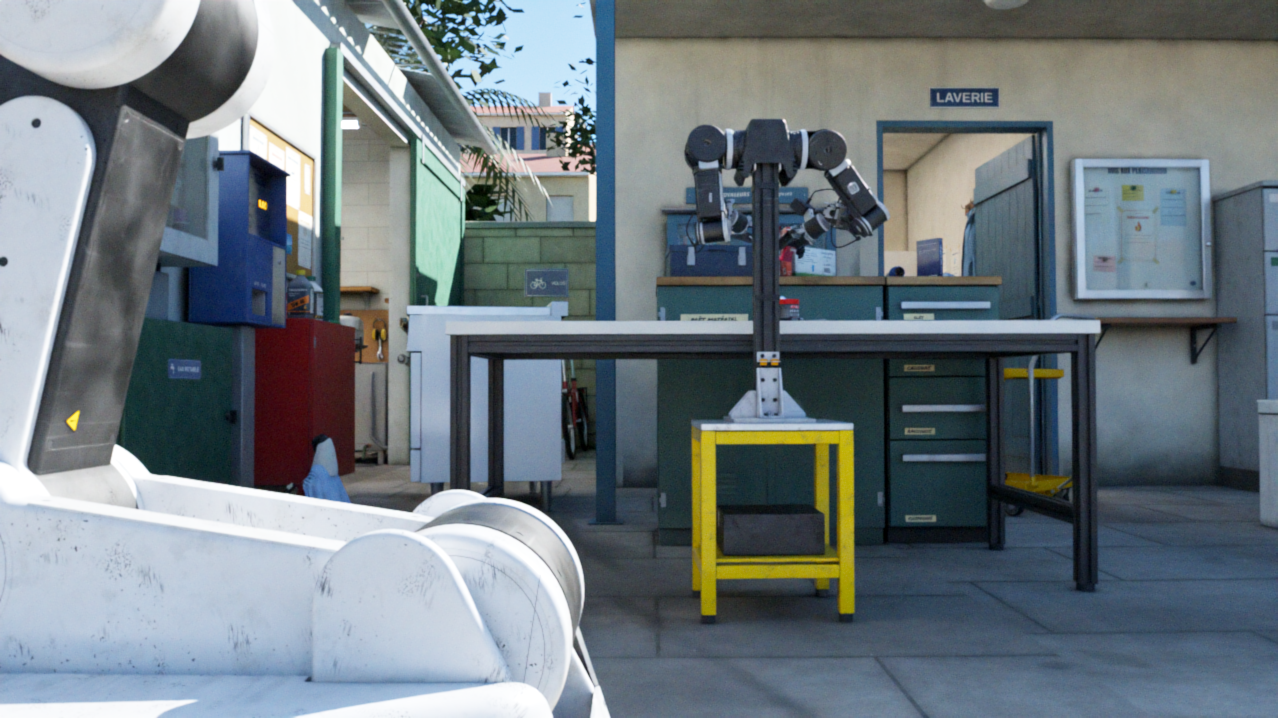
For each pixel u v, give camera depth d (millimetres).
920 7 5114
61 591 644
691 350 2694
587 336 2694
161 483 811
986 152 6805
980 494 3496
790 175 2502
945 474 3499
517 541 679
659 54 5577
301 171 4867
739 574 2354
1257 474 5132
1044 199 5593
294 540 658
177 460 3053
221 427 3375
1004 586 2765
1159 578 2855
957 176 7452
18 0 656
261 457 4266
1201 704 1721
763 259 2520
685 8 5135
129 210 741
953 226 7558
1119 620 2350
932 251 3827
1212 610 2440
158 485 811
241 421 3741
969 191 7175
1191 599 2569
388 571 619
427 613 618
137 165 739
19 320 683
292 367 4276
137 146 733
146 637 643
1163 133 5546
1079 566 2689
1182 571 2957
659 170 5558
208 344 3276
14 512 645
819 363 3513
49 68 659
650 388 5523
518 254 9014
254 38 803
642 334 2696
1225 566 3030
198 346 3202
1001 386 3383
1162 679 1872
